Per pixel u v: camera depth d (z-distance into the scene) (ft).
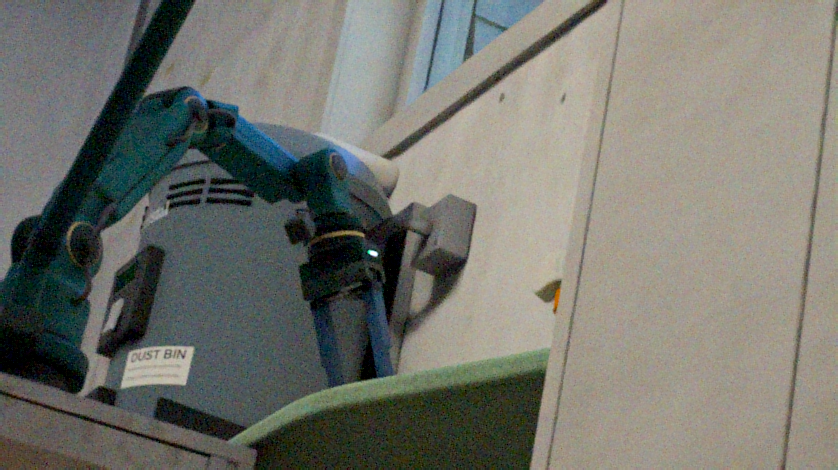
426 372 6.629
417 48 12.612
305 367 9.979
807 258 4.791
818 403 4.563
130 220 15.112
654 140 5.568
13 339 7.170
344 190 8.575
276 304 9.999
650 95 5.668
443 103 10.955
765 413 4.720
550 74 10.100
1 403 6.797
